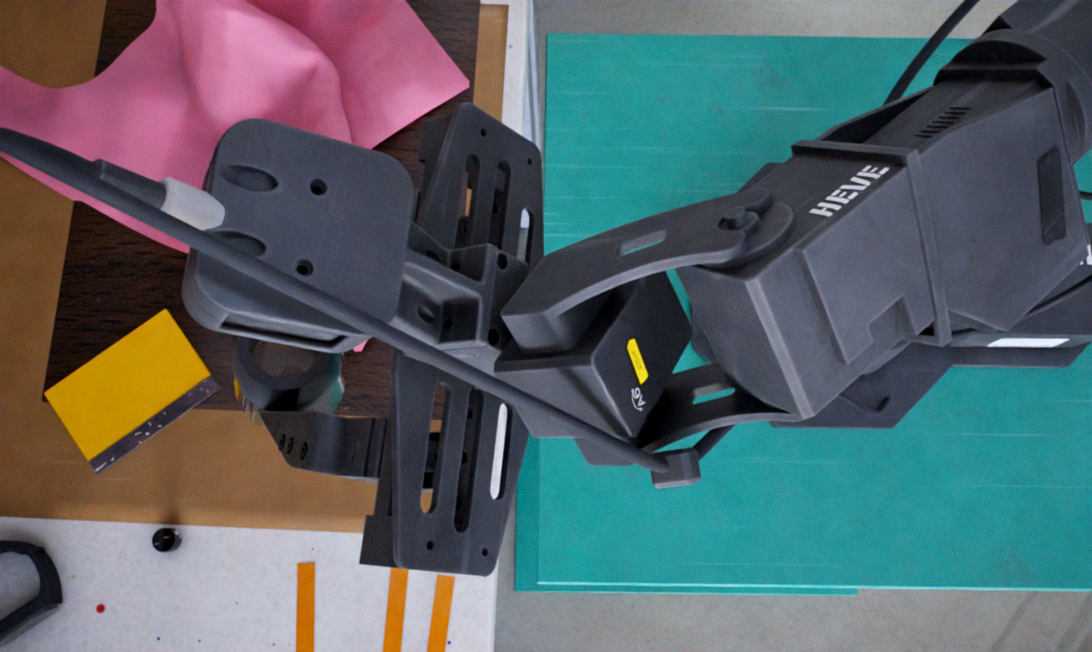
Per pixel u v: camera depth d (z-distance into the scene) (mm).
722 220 239
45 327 675
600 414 251
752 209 238
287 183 221
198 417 661
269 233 217
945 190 241
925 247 240
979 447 696
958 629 1495
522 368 254
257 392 356
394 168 234
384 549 287
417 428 283
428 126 328
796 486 690
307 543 644
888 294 239
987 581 676
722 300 237
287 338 236
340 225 225
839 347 235
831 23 1717
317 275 220
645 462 252
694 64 761
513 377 258
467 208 694
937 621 1498
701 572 677
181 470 654
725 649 1488
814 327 233
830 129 268
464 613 634
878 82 758
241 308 211
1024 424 700
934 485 691
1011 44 261
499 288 266
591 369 241
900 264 239
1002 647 1490
